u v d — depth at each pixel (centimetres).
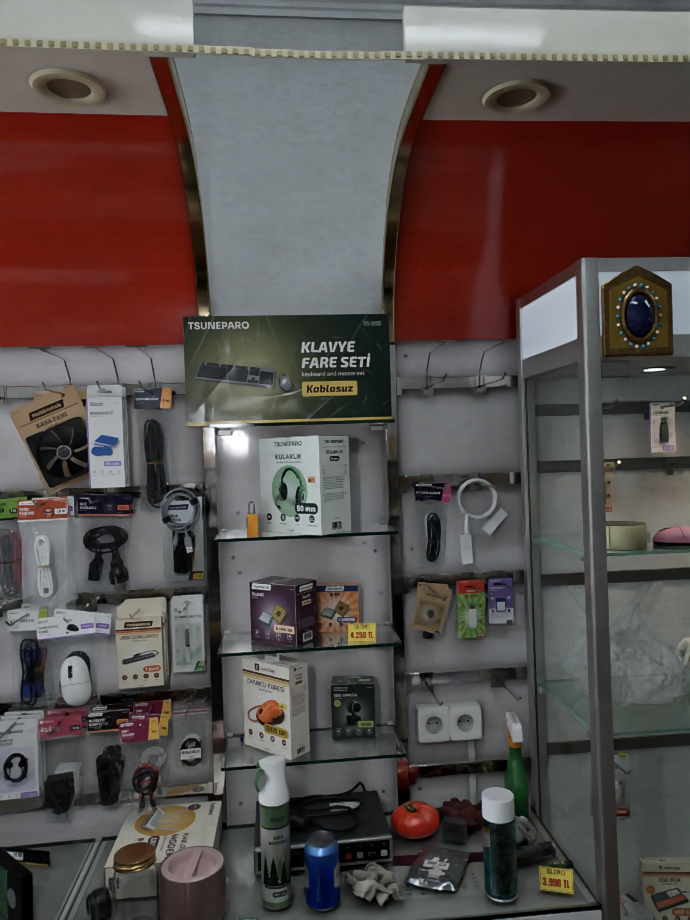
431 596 171.3
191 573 161.5
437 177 154.6
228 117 173.9
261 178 174.8
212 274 173.7
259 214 174.8
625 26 116.7
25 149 140.4
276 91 175.1
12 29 107.1
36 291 163.7
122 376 169.7
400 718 173.7
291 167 175.5
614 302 136.0
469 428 178.2
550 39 115.4
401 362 176.4
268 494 164.4
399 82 178.1
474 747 177.5
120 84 119.8
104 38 108.4
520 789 164.8
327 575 174.8
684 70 121.7
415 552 177.0
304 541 174.2
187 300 167.9
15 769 159.3
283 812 137.9
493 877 138.0
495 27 114.5
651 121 141.2
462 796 178.4
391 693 176.5
